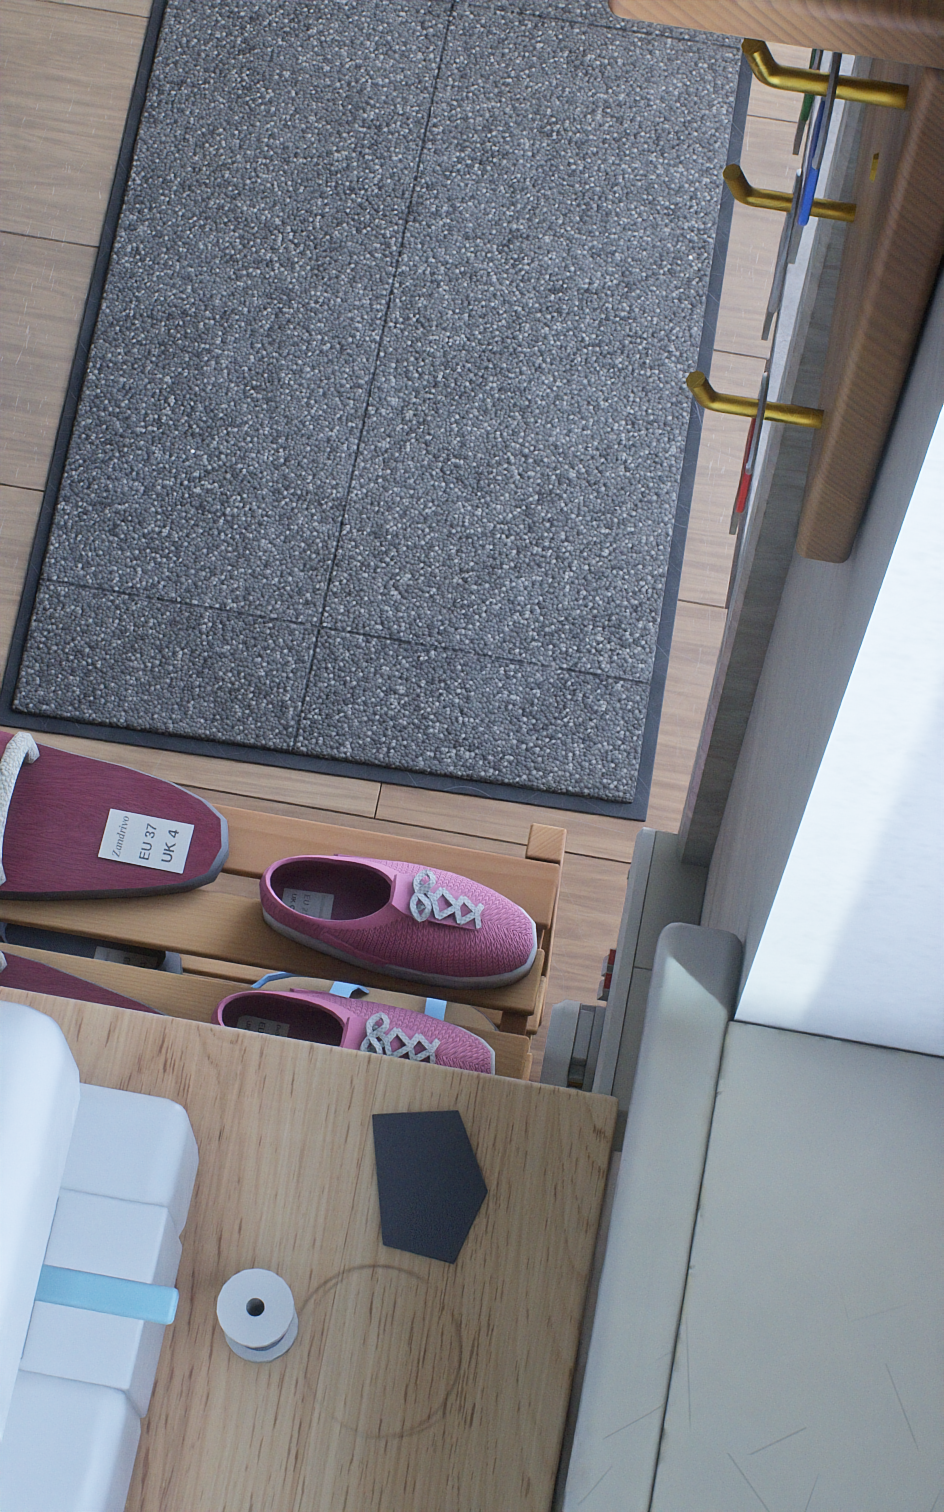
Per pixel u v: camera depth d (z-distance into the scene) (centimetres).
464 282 220.0
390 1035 160.2
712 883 145.1
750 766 123.5
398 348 218.2
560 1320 121.0
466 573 212.4
